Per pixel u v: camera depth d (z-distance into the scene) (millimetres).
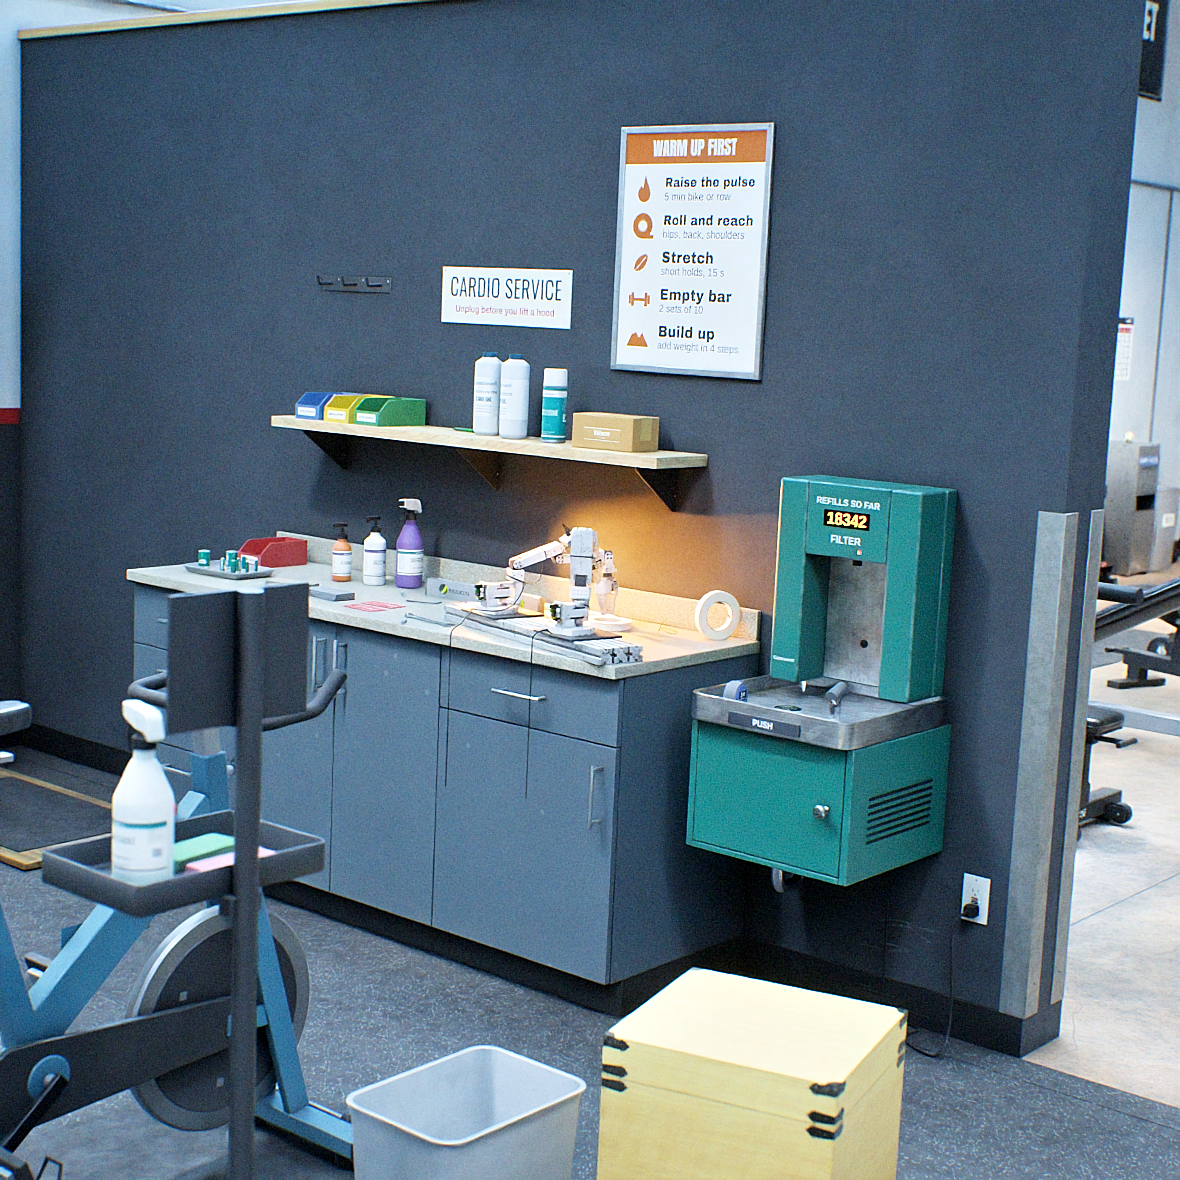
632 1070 3289
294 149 6014
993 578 4559
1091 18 4282
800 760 4429
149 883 2720
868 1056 3279
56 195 6843
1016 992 4610
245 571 5786
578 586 4750
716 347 5014
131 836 2755
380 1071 4374
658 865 4802
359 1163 3292
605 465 5304
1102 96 4300
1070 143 4340
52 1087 3449
